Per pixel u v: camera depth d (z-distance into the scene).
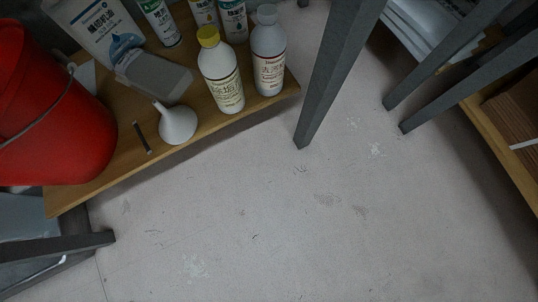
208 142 0.615
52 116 0.247
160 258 0.511
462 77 0.690
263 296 0.482
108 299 0.471
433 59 0.403
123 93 0.470
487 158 0.583
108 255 0.510
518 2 0.501
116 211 0.551
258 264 0.508
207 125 0.436
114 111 0.454
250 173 0.584
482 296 0.453
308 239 0.527
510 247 0.491
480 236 0.506
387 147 0.602
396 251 0.507
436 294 0.464
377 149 0.600
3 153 0.186
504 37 0.534
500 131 0.419
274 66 0.351
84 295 0.472
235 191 0.569
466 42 0.328
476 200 0.541
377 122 0.628
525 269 0.467
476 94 0.458
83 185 0.397
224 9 0.399
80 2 0.322
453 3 0.458
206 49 0.269
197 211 0.553
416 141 0.607
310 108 0.376
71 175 0.329
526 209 0.524
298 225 0.539
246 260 0.512
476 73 0.329
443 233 0.516
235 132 0.623
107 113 0.404
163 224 0.541
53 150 0.264
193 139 0.432
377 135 0.614
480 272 0.474
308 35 0.746
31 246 0.294
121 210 0.552
